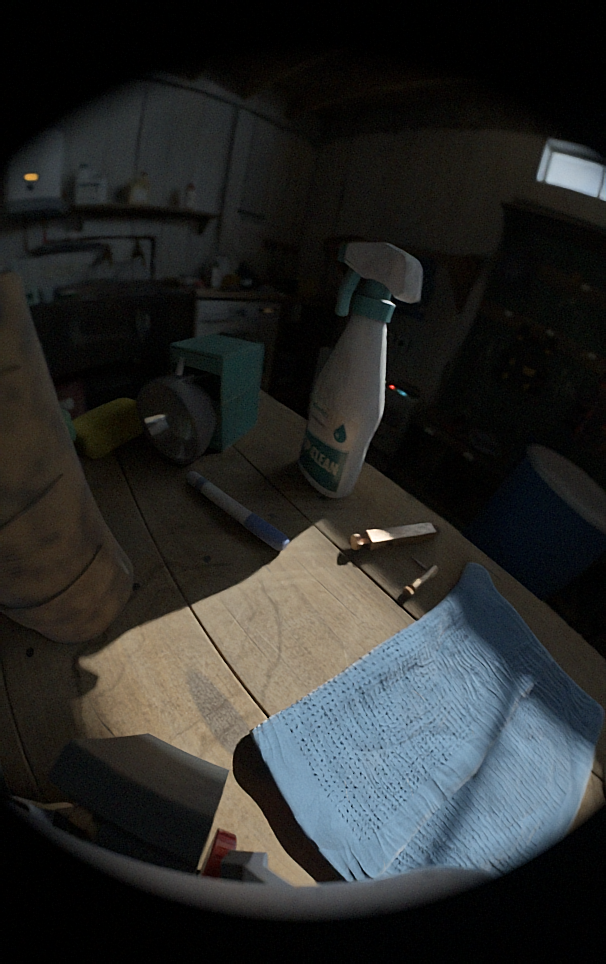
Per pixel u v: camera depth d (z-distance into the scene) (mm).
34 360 74
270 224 1622
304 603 206
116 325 1030
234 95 713
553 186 579
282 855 70
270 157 1195
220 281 1577
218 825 79
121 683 129
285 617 194
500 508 794
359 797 97
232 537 242
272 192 1425
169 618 173
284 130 1062
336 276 1807
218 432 314
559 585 648
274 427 403
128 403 315
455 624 197
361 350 209
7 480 70
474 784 101
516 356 1084
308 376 2470
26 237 661
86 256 1016
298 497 299
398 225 1286
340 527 276
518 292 953
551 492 607
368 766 113
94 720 105
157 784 51
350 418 236
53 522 95
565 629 207
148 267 1324
